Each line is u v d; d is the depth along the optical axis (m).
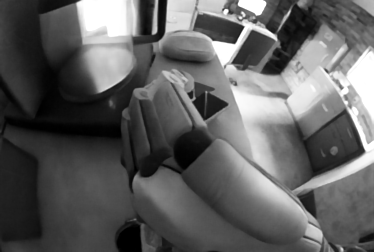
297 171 1.277
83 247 0.067
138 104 0.068
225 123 0.211
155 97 0.057
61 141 0.124
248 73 2.106
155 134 0.056
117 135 0.140
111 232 0.093
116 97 0.144
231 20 1.357
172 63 0.261
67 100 0.121
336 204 0.448
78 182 0.109
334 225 0.378
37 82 0.090
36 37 0.064
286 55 2.156
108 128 0.127
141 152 0.051
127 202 0.118
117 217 0.105
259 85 1.999
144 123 0.059
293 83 2.264
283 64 2.485
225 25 1.870
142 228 0.086
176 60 0.270
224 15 1.433
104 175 0.126
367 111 0.743
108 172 0.129
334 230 0.354
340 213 0.379
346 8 0.609
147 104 0.070
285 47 2.125
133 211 0.114
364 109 0.798
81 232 0.078
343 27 0.858
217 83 0.260
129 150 0.068
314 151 1.372
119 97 0.145
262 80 2.130
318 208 0.593
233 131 0.206
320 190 0.636
